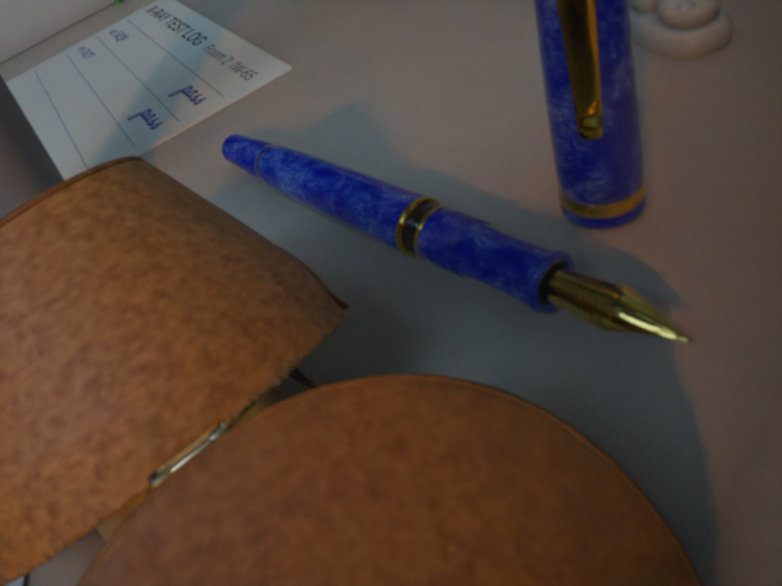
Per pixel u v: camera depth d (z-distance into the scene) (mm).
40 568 126
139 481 85
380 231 148
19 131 182
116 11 382
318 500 70
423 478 71
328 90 222
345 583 67
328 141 199
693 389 106
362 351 136
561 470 71
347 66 230
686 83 160
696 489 96
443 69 205
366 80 218
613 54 114
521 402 74
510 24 210
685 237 128
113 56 323
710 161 139
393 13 247
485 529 69
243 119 229
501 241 127
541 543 69
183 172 217
